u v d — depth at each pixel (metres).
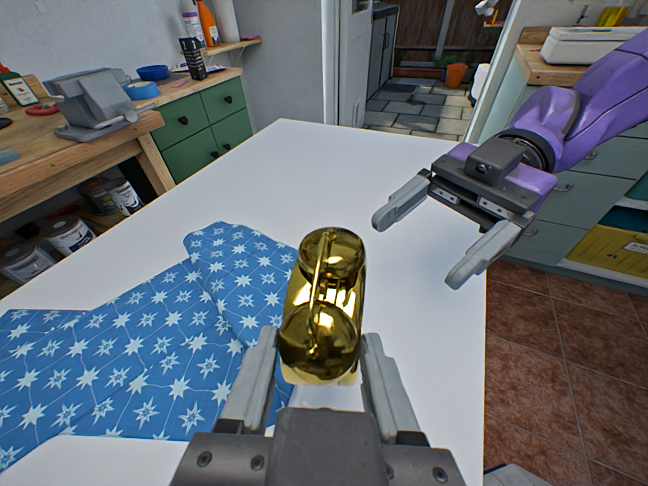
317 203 0.620
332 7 1.518
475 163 0.228
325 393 0.326
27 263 0.729
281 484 0.061
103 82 0.573
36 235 0.963
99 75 0.566
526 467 0.806
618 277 1.156
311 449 0.069
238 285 0.424
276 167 0.759
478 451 0.279
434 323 0.386
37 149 0.596
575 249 1.189
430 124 2.828
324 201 0.624
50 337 0.394
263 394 0.121
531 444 0.845
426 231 0.532
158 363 0.360
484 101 1.376
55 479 0.278
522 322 1.147
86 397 0.331
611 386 0.953
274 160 0.791
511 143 0.225
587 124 0.242
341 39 1.700
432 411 0.307
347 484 0.062
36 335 0.400
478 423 0.296
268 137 0.922
